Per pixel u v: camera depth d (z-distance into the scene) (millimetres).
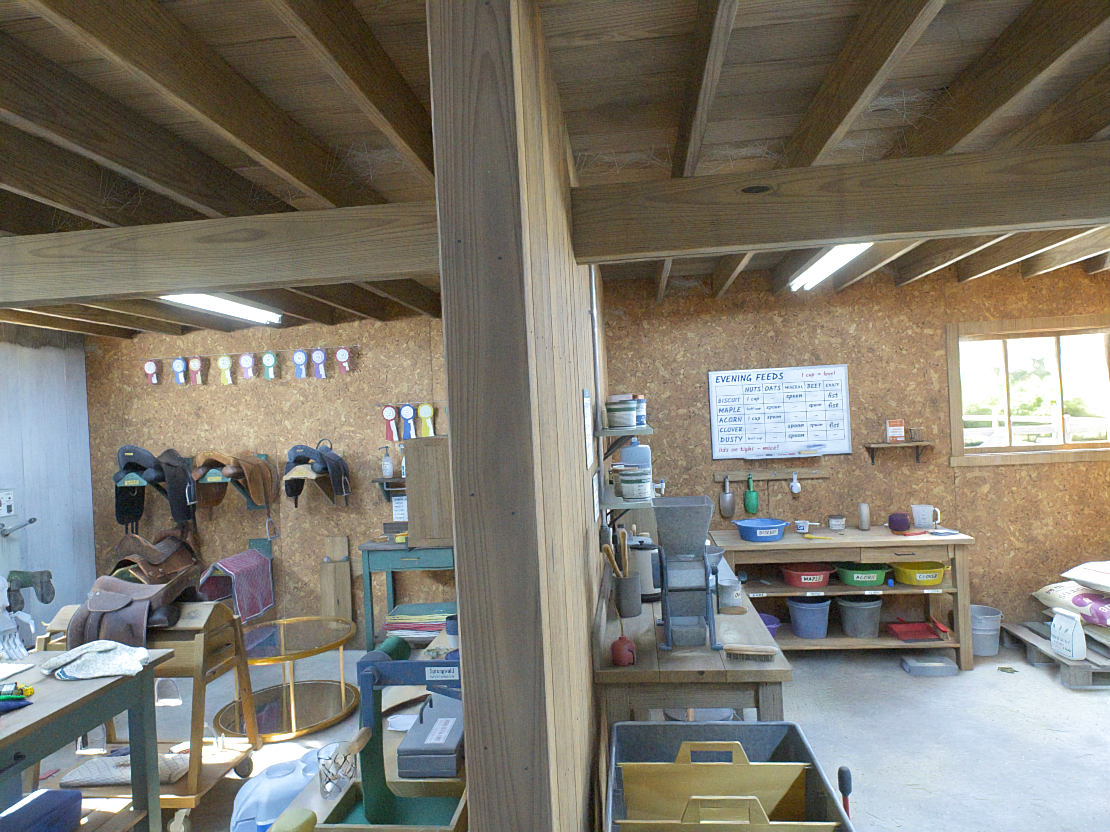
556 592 1357
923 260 4243
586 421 2387
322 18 1373
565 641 1469
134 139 1986
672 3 1607
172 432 5308
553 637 1278
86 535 5308
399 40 1702
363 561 4646
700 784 1864
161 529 5323
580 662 1781
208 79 1670
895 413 4724
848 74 1804
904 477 4720
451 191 1048
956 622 4226
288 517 5209
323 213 2389
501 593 1043
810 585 4385
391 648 1335
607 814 1614
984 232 2230
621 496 3084
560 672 1355
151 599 2989
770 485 4818
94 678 2498
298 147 2120
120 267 2474
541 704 1037
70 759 3631
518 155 1048
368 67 1615
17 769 2110
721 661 2183
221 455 4661
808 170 2210
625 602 2703
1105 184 2114
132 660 2606
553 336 1535
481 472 1045
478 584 1047
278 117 2005
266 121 1935
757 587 4472
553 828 1052
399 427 5109
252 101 1866
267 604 5045
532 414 1055
